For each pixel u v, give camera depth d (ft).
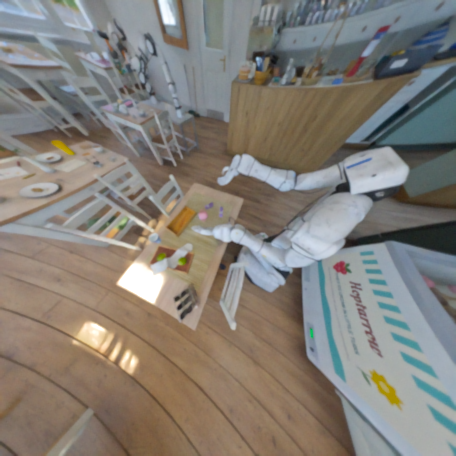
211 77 10.724
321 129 6.481
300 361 3.849
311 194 7.408
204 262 2.848
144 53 6.146
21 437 3.534
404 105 8.664
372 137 9.394
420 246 4.355
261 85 6.087
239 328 4.096
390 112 8.321
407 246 2.829
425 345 2.295
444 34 7.301
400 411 2.401
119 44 6.735
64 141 9.347
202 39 9.699
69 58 10.750
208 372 3.669
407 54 5.023
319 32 7.493
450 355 2.164
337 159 9.140
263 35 6.409
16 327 4.347
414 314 2.410
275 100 6.264
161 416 3.425
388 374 2.508
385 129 8.870
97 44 11.226
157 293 2.525
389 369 2.505
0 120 8.822
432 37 7.316
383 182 1.050
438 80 7.986
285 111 6.412
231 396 3.519
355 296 3.054
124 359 3.830
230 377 3.642
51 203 3.744
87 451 3.359
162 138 7.710
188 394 3.527
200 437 3.316
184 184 7.694
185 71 11.052
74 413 3.558
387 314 2.614
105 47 11.376
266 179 2.162
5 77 8.843
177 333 4.028
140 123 6.510
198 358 3.780
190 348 3.871
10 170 4.212
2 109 8.705
